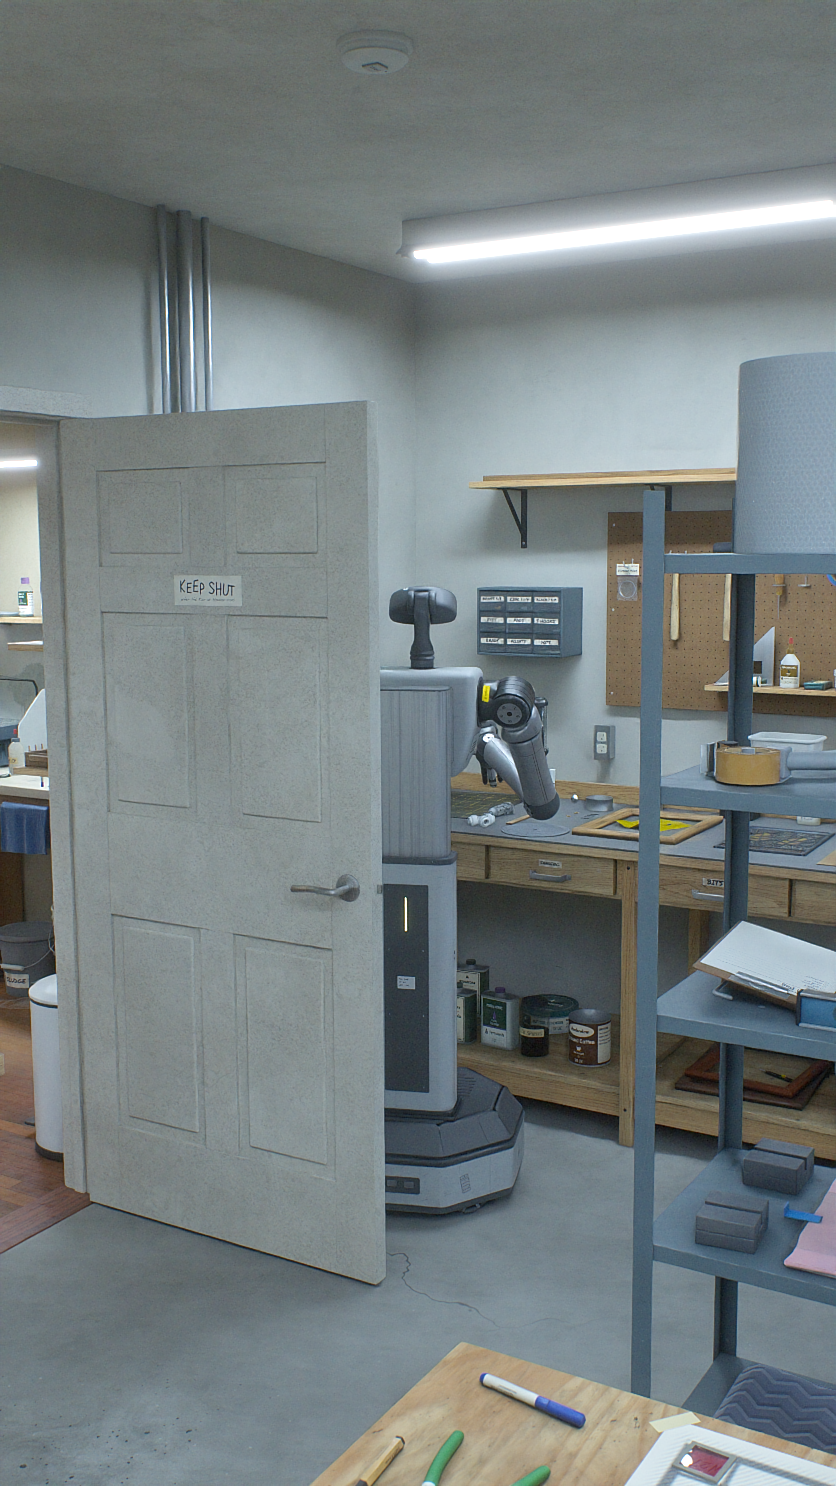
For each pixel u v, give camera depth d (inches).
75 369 143.84
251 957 137.89
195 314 158.69
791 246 170.93
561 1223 147.87
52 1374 121.22
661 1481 55.81
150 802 142.03
